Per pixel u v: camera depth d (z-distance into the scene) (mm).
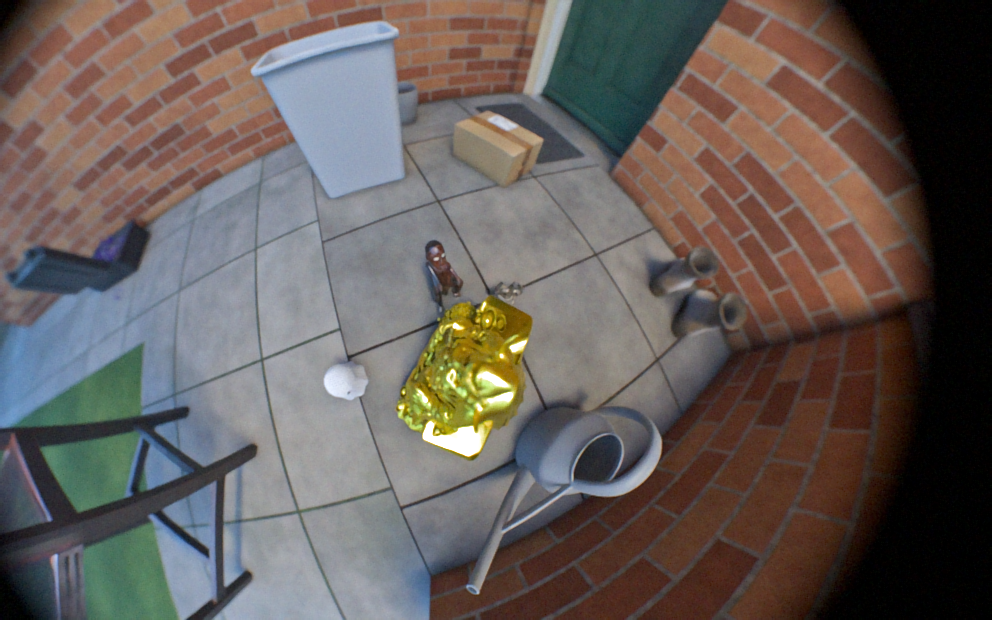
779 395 249
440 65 917
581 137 975
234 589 282
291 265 704
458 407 282
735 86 274
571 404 522
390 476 476
